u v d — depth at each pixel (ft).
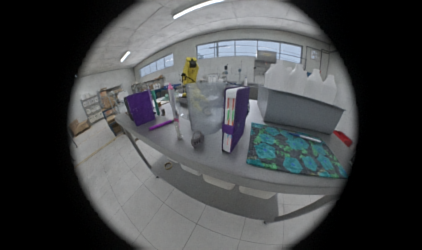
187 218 1.744
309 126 0.777
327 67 3.566
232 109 0.446
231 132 0.484
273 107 0.889
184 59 9.359
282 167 0.434
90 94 6.895
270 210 1.396
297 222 1.107
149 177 2.824
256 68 7.166
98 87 8.028
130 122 1.100
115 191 1.849
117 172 2.615
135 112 0.900
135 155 3.765
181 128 0.917
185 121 1.064
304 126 0.810
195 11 3.347
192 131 0.863
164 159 3.017
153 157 3.808
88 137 4.605
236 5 2.707
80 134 4.901
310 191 0.288
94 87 7.293
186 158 0.573
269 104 0.895
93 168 2.235
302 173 0.361
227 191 2.044
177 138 0.734
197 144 0.669
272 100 0.857
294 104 0.764
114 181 2.189
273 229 1.214
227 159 0.557
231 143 0.532
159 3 1.929
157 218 1.575
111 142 4.460
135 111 0.896
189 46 8.263
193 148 0.654
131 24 2.673
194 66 1.167
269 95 0.856
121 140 4.796
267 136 0.733
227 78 8.822
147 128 0.926
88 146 3.526
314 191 0.275
